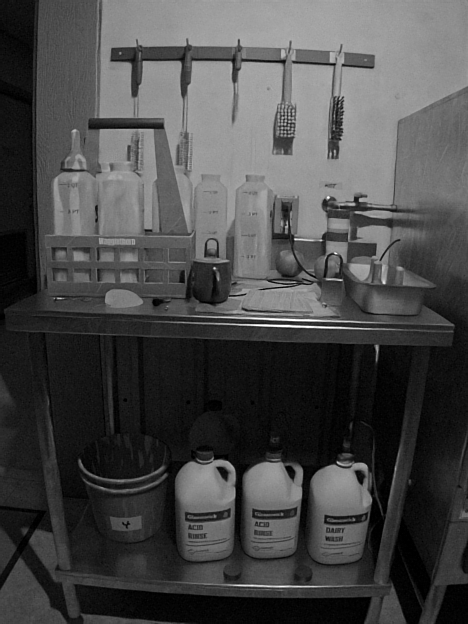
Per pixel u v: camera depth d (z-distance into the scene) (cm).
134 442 135.8
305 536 122.5
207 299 96.8
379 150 141.1
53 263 99.6
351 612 123.4
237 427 142.1
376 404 154.9
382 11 130.6
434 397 106.2
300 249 147.4
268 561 116.0
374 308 93.6
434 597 102.8
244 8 131.4
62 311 88.8
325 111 138.6
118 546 118.8
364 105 137.9
